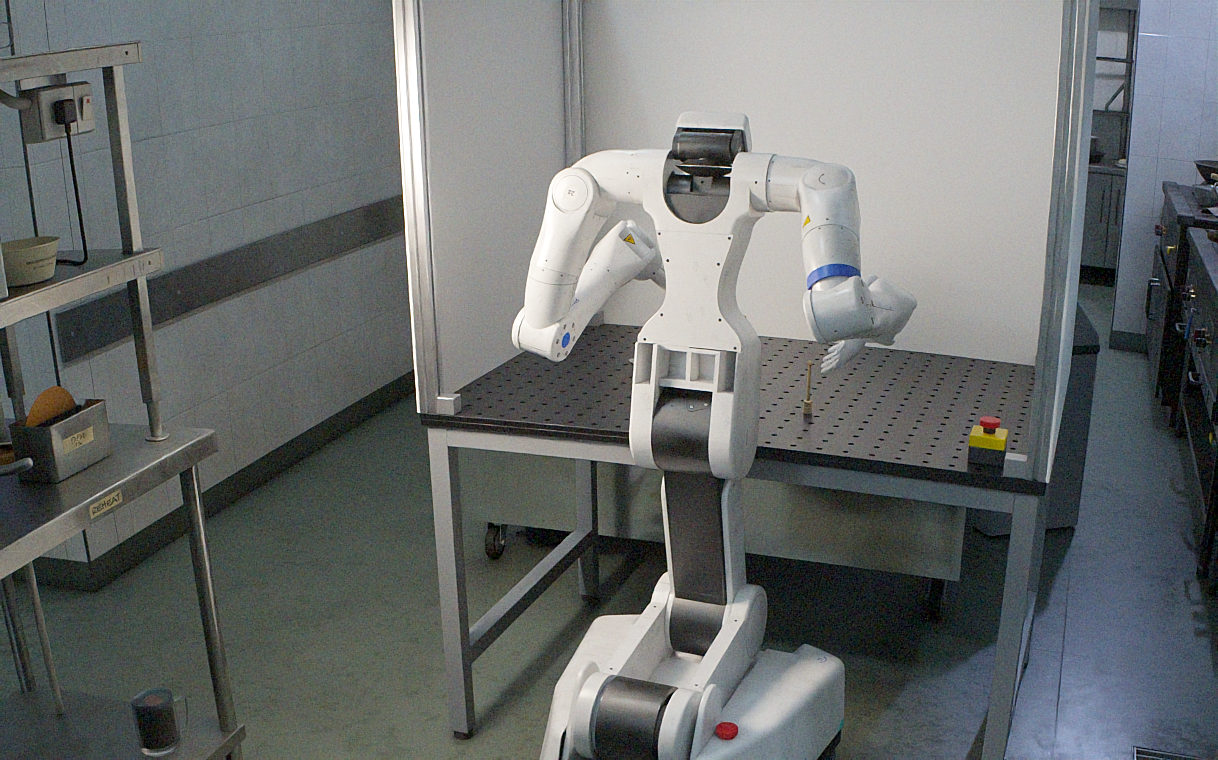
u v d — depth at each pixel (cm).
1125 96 775.0
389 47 499.1
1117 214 756.9
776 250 316.8
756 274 321.7
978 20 272.6
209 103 401.2
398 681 339.8
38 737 274.6
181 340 414.3
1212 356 378.1
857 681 334.6
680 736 230.3
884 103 289.8
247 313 446.5
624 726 232.9
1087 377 397.1
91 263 219.2
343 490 466.0
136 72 364.7
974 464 242.0
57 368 361.1
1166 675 334.4
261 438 469.4
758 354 232.2
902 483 245.1
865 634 357.6
